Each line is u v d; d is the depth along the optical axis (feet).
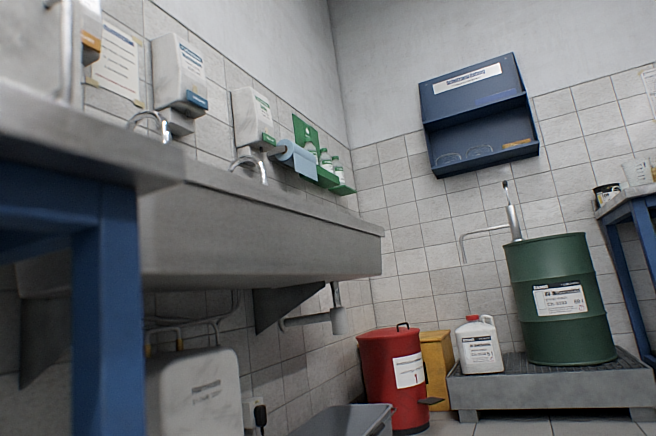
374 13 9.783
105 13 3.777
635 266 6.965
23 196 1.070
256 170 5.606
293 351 5.513
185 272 2.128
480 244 8.067
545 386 5.606
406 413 5.851
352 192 8.194
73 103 1.639
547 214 7.638
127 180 1.319
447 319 8.141
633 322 6.678
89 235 1.272
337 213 4.022
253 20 6.456
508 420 5.890
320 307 6.512
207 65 5.067
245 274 2.617
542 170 7.774
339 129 9.191
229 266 2.450
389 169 9.086
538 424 5.577
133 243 1.352
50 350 2.456
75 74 1.675
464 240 8.210
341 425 4.824
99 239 1.251
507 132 8.116
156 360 2.832
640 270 6.928
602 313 5.980
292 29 7.867
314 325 6.206
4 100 0.928
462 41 8.776
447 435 5.623
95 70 3.527
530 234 7.714
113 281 1.257
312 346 6.016
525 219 7.785
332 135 8.689
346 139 9.502
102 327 1.197
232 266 2.476
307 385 5.661
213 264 2.323
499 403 5.814
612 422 5.300
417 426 5.875
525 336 6.465
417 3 9.342
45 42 1.584
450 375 6.413
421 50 9.147
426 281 8.415
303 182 6.894
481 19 8.665
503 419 5.962
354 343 7.457
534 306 6.218
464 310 8.029
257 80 6.148
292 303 4.680
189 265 2.151
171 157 1.376
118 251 1.294
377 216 9.057
